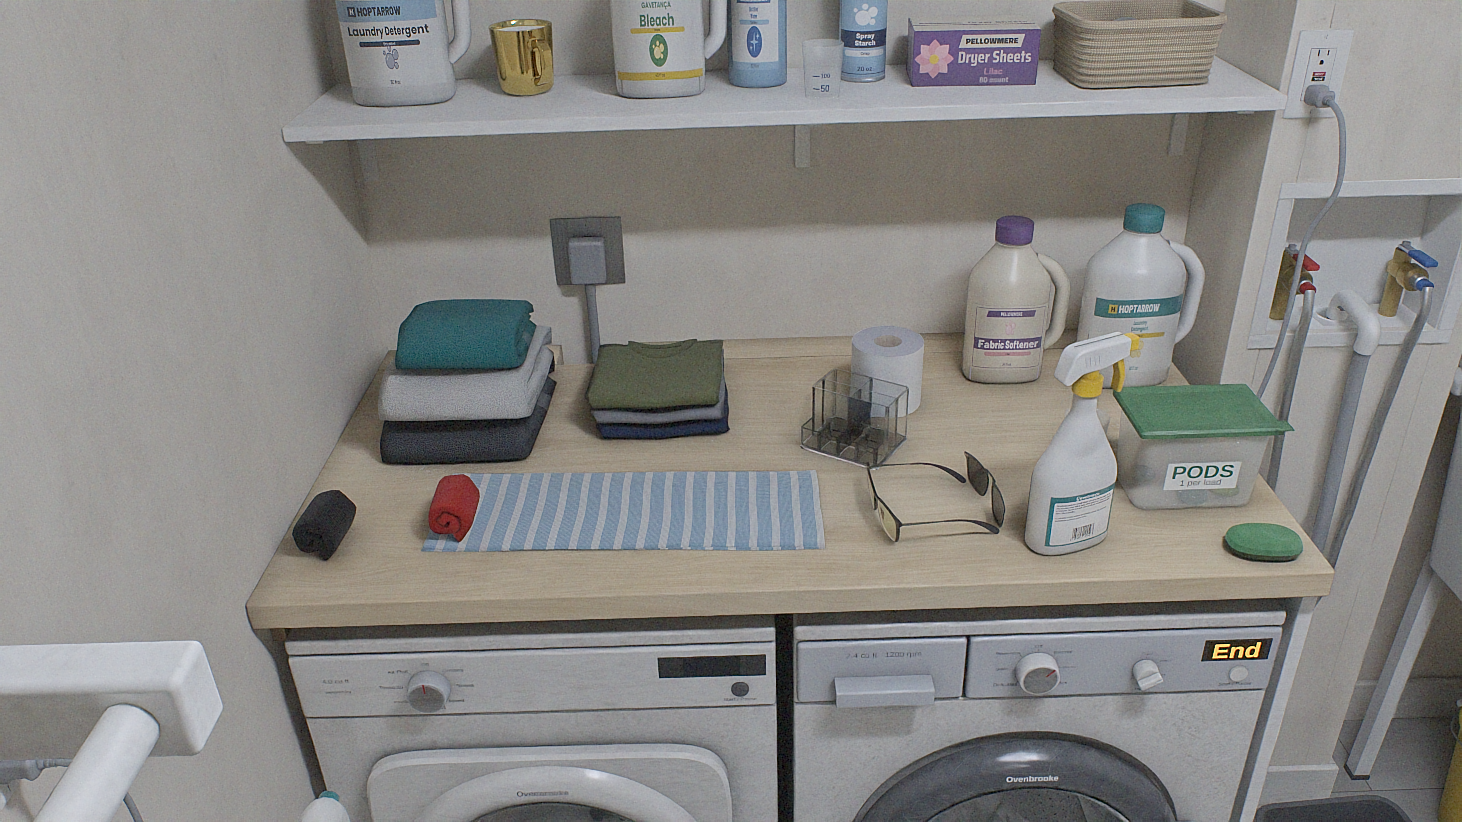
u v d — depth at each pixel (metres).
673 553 1.387
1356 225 1.693
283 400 1.463
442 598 1.324
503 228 1.812
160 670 0.308
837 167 1.769
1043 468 1.314
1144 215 1.598
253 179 1.390
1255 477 1.410
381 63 1.524
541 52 1.522
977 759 1.442
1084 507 1.329
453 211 1.797
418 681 1.376
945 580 1.325
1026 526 1.367
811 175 1.775
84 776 0.284
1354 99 1.505
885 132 1.743
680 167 1.766
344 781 1.488
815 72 1.661
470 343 1.539
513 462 1.584
